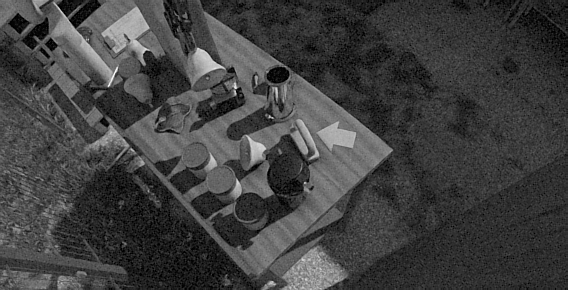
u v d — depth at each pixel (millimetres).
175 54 601
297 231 678
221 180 616
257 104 708
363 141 680
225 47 730
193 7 515
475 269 302
